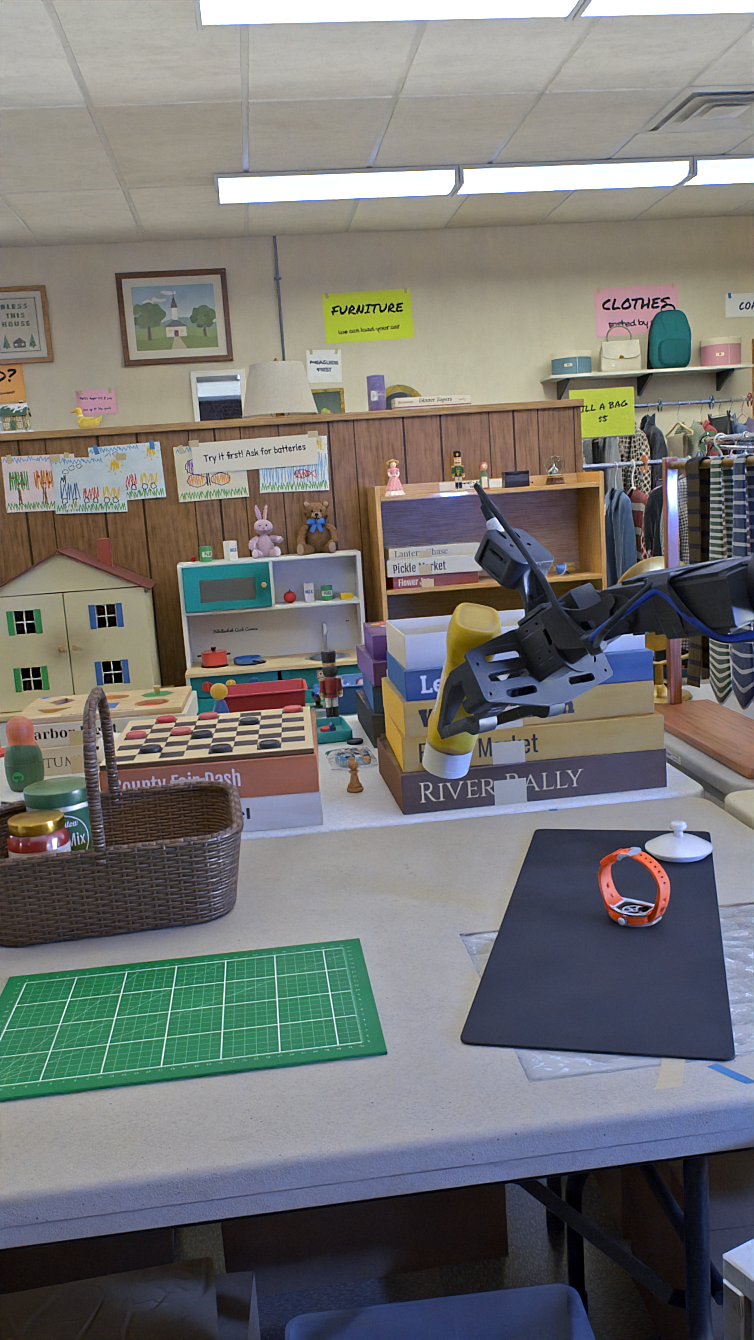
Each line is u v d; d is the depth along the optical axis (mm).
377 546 4294
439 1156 809
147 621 4183
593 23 3897
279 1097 878
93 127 4609
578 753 1620
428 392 7083
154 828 1434
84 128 4614
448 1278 1704
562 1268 1709
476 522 4580
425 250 6938
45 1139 841
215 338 6867
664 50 4177
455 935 1165
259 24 3702
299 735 1638
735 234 7150
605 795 1626
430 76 4284
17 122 4489
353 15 3466
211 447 4407
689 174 5660
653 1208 1544
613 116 4928
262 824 1565
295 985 1065
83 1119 865
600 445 6900
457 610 926
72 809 1320
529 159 5515
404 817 1585
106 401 6858
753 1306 622
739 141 5471
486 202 6327
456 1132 815
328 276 6894
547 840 1436
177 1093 893
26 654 4148
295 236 6833
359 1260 1707
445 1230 1721
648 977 1033
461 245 6959
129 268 6749
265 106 4495
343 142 5039
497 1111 838
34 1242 786
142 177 5377
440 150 5262
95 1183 784
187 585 4301
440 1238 1722
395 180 5501
